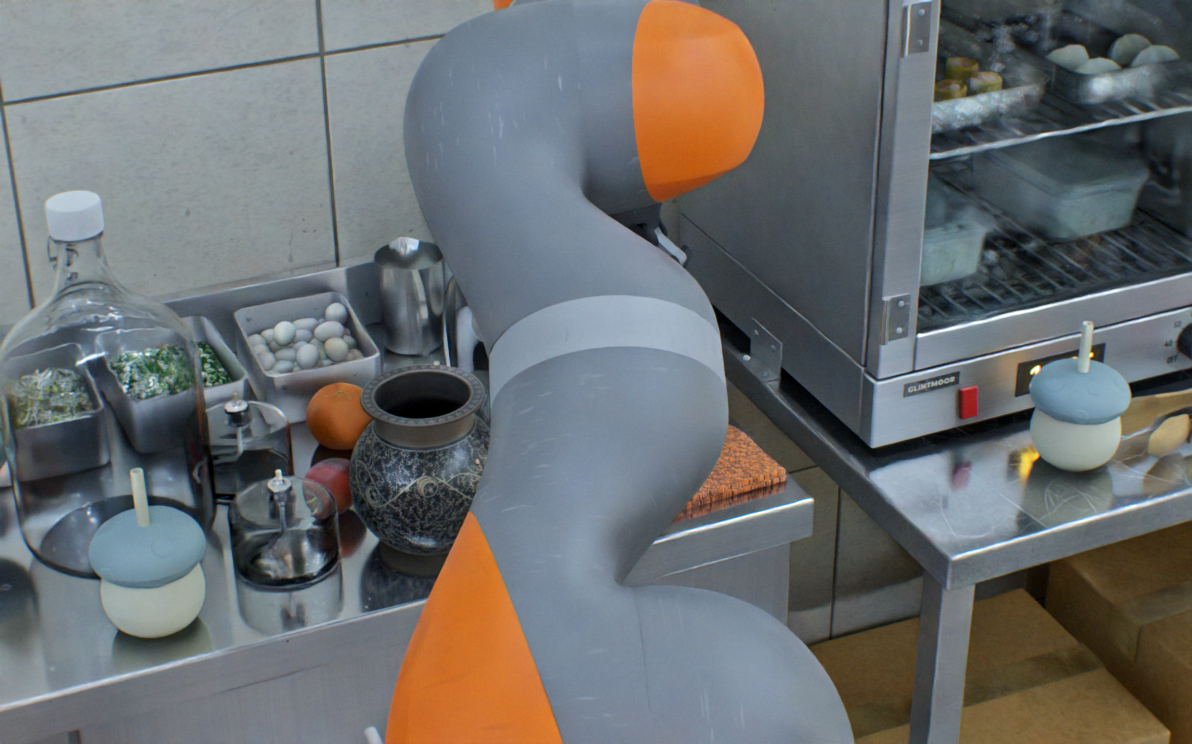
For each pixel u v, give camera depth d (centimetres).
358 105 190.0
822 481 236.3
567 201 112.6
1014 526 167.8
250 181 188.8
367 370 180.6
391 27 187.9
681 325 108.0
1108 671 228.2
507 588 98.2
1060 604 235.0
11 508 168.1
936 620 168.9
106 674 147.3
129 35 177.6
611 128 116.1
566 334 106.6
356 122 190.7
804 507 168.2
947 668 171.2
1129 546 235.1
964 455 178.3
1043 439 174.0
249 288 190.7
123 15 176.6
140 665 148.3
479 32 119.1
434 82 118.3
